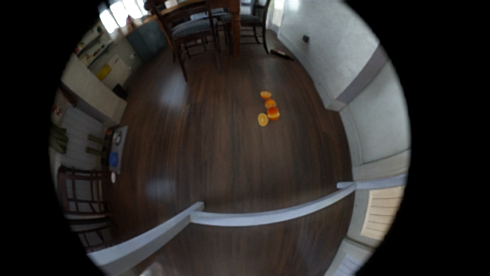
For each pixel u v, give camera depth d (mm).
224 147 645
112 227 433
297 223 457
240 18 497
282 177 563
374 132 239
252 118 688
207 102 756
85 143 427
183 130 704
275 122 668
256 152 621
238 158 619
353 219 291
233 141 652
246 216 339
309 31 456
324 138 602
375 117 208
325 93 628
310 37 505
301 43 704
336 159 542
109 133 783
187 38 504
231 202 548
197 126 702
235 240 467
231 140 655
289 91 742
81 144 351
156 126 741
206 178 599
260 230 477
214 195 566
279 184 553
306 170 557
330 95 575
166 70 1001
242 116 697
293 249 385
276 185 554
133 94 966
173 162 642
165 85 892
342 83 398
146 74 1083
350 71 266
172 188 591
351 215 342
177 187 592
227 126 684
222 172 603
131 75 1126
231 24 564
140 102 875
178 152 659
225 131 675
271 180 565
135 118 810
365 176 307
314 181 527
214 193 570
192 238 480
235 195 558
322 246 324
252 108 711
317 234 389
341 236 291
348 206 391
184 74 801
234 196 557
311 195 502
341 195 289
